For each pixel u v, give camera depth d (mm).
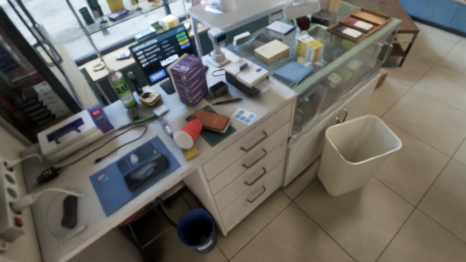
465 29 2754
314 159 1789
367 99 1818
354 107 1701
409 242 1461
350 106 1619
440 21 2909
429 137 1951
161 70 989
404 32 2251
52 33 3833
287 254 1477
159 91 1049
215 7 1628
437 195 1635
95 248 968
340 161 1365
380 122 1473
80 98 1274
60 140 866
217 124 923
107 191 789
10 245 589
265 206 1688
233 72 1030
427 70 2501
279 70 1135
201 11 1669
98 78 2061
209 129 929
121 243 1314
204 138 907
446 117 2072
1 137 881
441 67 2515
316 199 1690
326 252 1466
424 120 2070
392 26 1350
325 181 1677
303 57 1188
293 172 1618
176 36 989
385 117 2127
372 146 1594
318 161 1890
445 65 2532
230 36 2805
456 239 1447
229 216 1352
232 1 1597
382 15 1391
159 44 960
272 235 1558
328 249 1476
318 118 1395
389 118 2116
